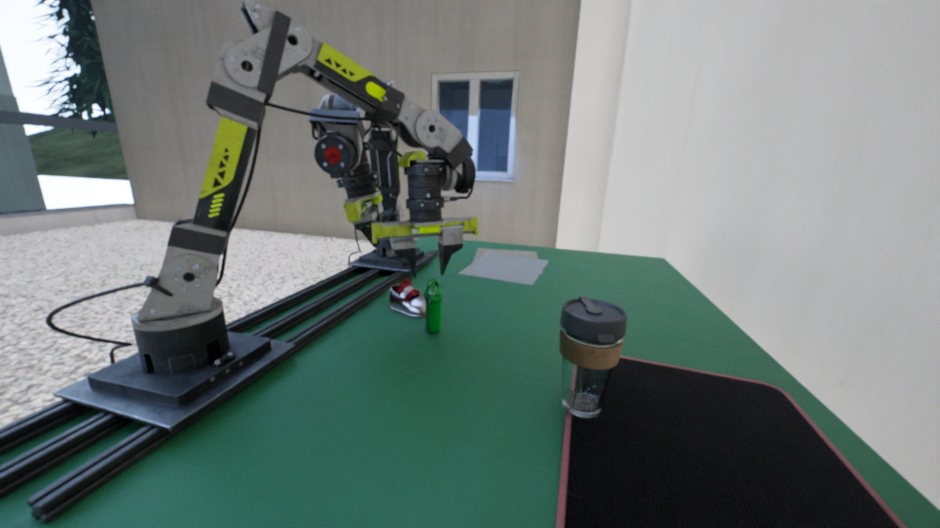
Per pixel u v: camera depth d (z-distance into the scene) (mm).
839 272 636
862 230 598
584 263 1163
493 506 324
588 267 1118
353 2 4351
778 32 901
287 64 430
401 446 389
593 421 434
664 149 1797
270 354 514
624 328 403
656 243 1772
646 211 2030
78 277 3238
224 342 480
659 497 336
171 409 396
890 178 557
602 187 3825
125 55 5422
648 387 505
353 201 600
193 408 399
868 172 597
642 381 519
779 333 781
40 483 332
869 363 561
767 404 477
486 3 3978
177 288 425
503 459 376
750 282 913
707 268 1171
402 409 447
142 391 407
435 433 409
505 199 4459
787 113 831
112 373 432
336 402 456
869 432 549
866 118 612
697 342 650
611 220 3248
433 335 642
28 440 377
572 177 3879
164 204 5959
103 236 4845
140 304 2704
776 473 367
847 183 638
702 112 1347
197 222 421
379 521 307
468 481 349
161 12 5078
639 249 2104
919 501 344
